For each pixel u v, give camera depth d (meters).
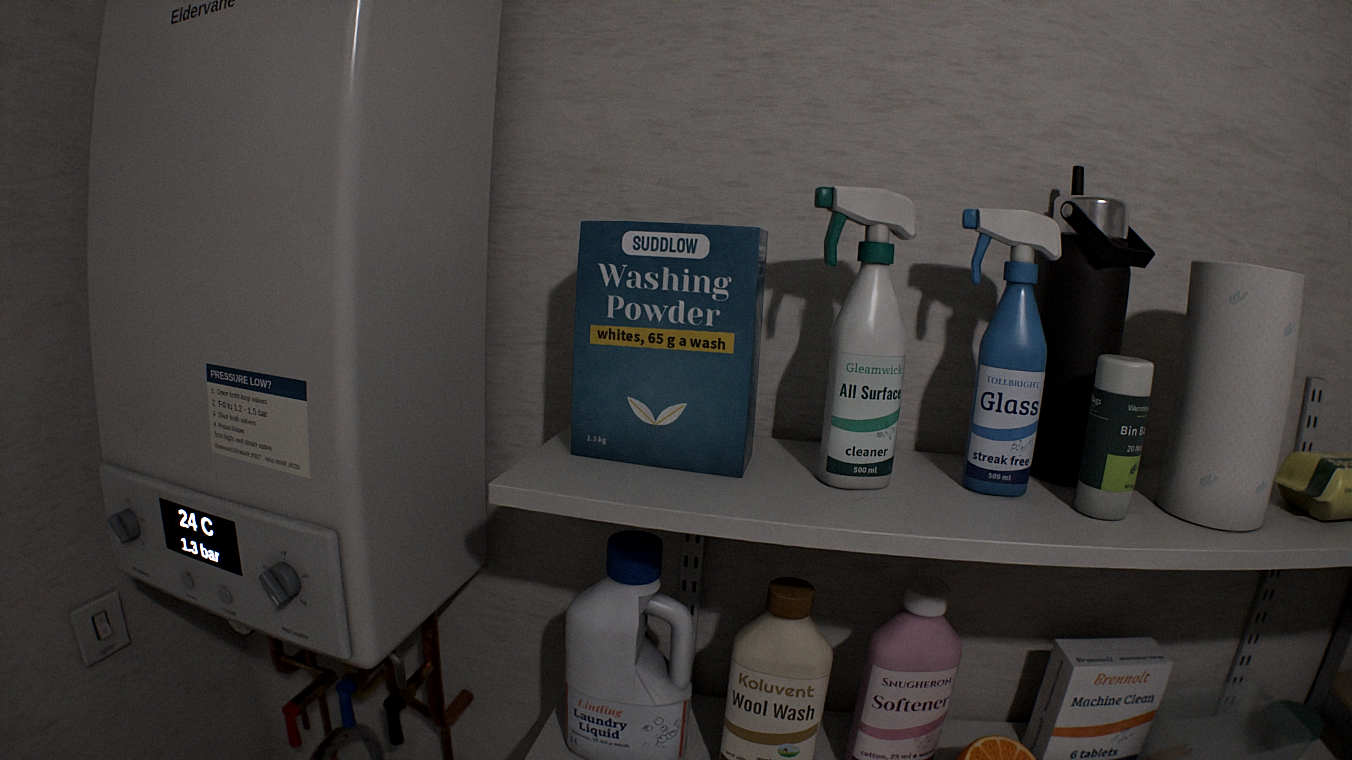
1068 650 0.609
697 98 0.699
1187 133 0.582
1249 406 0.428
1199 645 0.647
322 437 0.522
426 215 0.604
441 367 0.659
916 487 0.572
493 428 0.806
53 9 0.539
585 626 0.626
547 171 0.746
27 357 0.588
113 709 0.686
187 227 0.530
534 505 0.529
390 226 0.548
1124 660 0.577
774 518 0.495
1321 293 0.560
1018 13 0.609
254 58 0.490
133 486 0.582
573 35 0.717
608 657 0.622
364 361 0.530
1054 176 0.627
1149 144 0.596
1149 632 0.662
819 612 0.750
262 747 0.992
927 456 0.669
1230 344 0.438
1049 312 0.578
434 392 0.649
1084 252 0.543
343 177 0.487
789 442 0.705
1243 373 0.430
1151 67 0.581
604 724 0.635
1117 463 0.475
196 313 0.539
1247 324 0.425
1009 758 0.550
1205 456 0.458
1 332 0.549
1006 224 0.529
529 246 0.763
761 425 0.734
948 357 0.680
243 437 0.544
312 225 0.497
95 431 0.695
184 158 0.521
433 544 0.662
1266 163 0.560
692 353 0.579
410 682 0.723
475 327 0.726
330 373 0.511
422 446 0.632
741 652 0.598
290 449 0.532
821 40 0.661
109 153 0.547
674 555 0.778
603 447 0.614
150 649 0.770
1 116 0.507
